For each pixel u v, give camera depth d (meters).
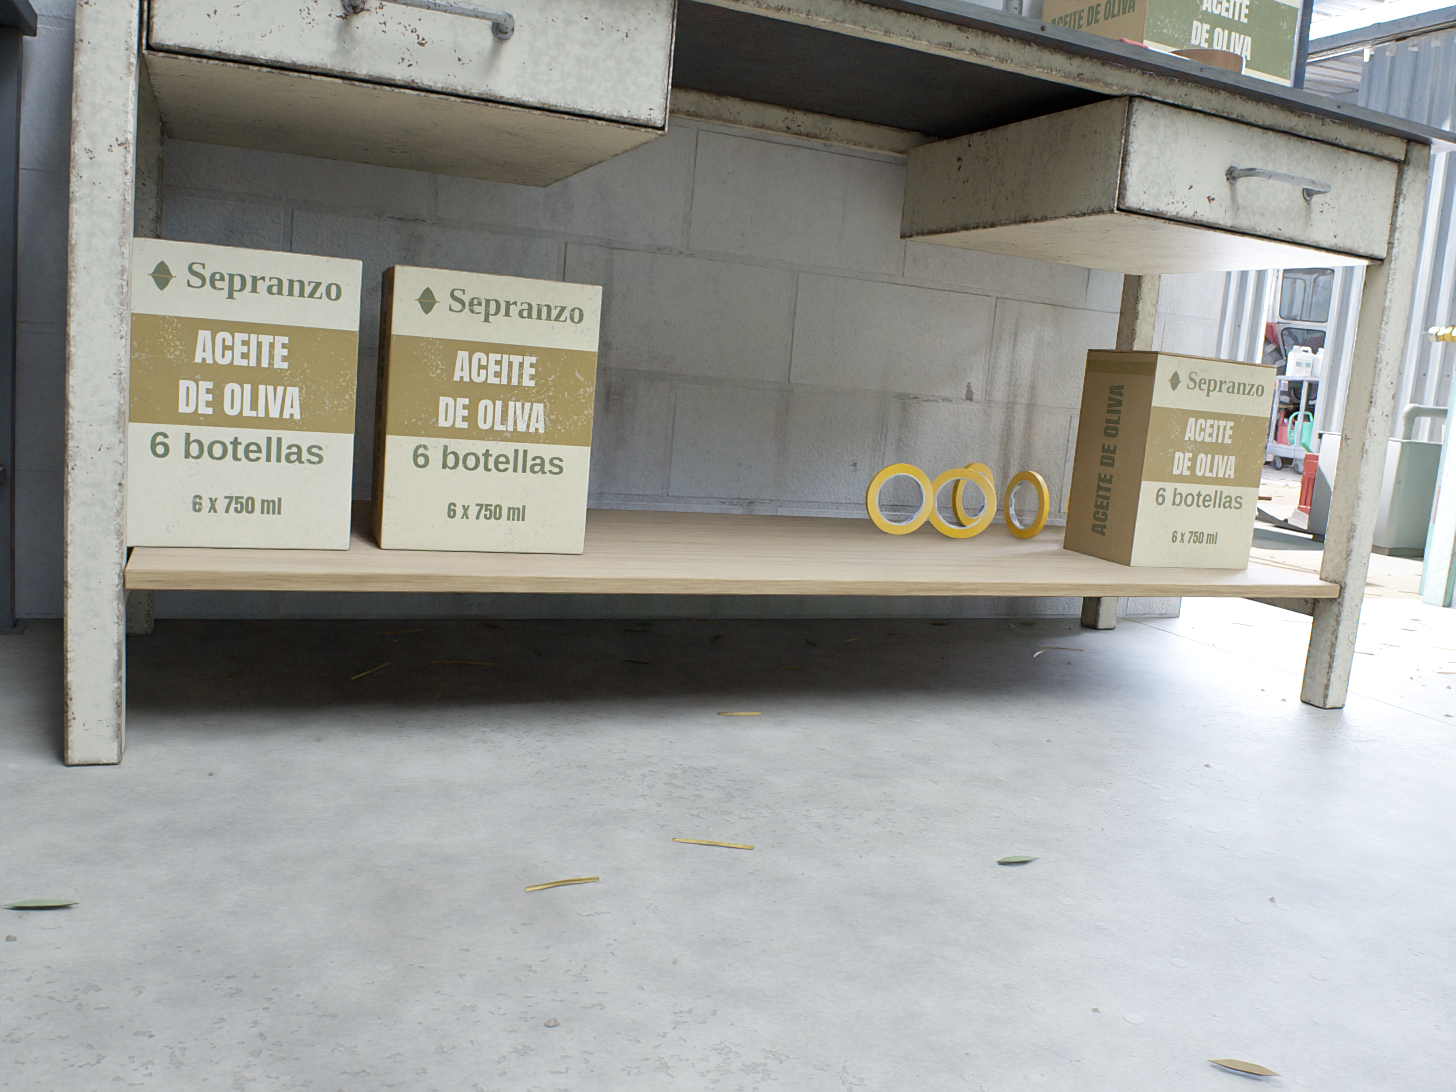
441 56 1.122
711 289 1.924
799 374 2.010
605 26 1.177
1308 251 1.617
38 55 1.507
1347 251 1.624
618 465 1.913
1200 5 1.816
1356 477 1.705
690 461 1.959
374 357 1.740
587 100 1.183
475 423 1.326
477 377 1.319
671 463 1.947
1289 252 1.646
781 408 2.007
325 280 1.232
